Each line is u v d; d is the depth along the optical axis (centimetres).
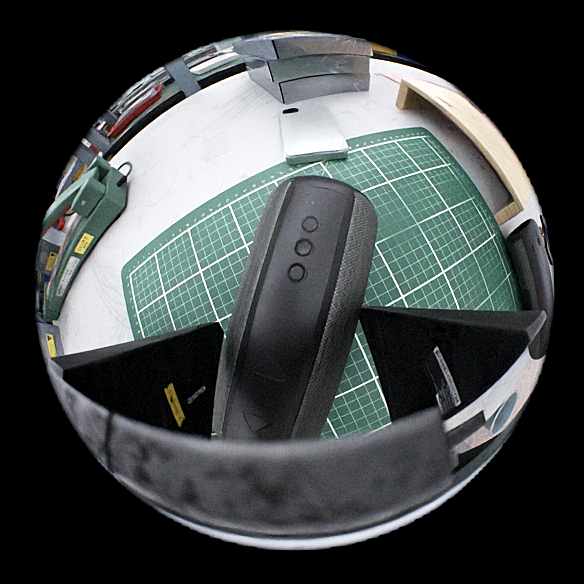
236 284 17.9
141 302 19.2
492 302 14.4
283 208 10.3
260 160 19.7
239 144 20.5
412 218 16.6
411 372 5.8
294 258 9.5
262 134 20.3
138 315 19.1
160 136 24.0
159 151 23.0
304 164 18.6
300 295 9.3
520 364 12.3
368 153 18.0
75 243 17.7
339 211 9.7
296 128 18.1
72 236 17.6
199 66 27.6
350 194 9.9
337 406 15.5
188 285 18.5
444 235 16.0
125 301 19.6
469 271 15.2
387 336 7.7
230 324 11.1
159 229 20.4
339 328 9.9
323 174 18.2
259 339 9.3
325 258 9.5
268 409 8.8
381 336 8.4
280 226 10.1
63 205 11.2
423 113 18.3
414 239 16.4
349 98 19.9
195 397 6.8
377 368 8.9
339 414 15.4
